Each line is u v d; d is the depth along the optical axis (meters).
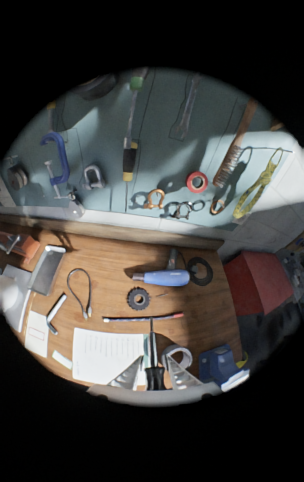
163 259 0.525
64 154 0.160
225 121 0.145
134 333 0.286
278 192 0.294
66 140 0.171
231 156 0.179
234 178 0.269
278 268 0.611
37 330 0.170
